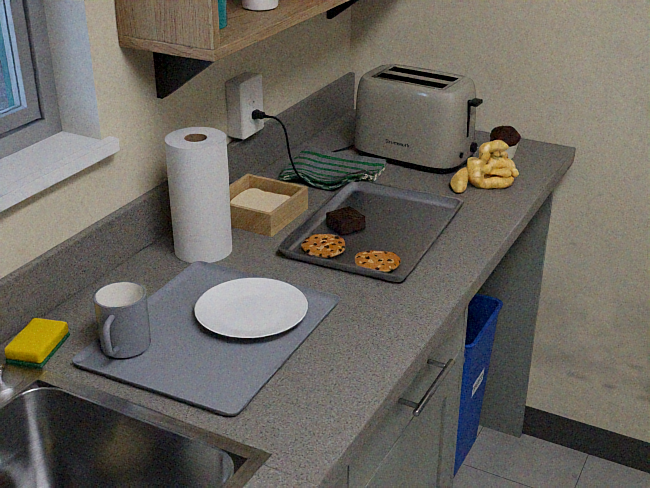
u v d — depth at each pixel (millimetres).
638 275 2261
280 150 2123
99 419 1321
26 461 1366
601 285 2321
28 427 1355
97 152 1545
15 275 1442
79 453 1374
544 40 2125
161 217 1757
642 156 2130
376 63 2361
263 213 1756
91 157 1534
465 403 2347
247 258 1697
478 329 2481
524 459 2539
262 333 1442
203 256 1672
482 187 1967
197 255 1671
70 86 1562
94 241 1593
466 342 2516
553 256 2352
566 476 2478
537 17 2110
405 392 1538
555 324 2435
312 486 1160
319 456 1210
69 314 1525
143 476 1320
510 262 2388
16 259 1460
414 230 1793
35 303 1494
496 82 2225
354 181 1936
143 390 1339
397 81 2030
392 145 2067
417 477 1757
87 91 1547
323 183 1985
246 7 1708
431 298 1568
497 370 2556
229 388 1339
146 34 1523
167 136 1624
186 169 1591
